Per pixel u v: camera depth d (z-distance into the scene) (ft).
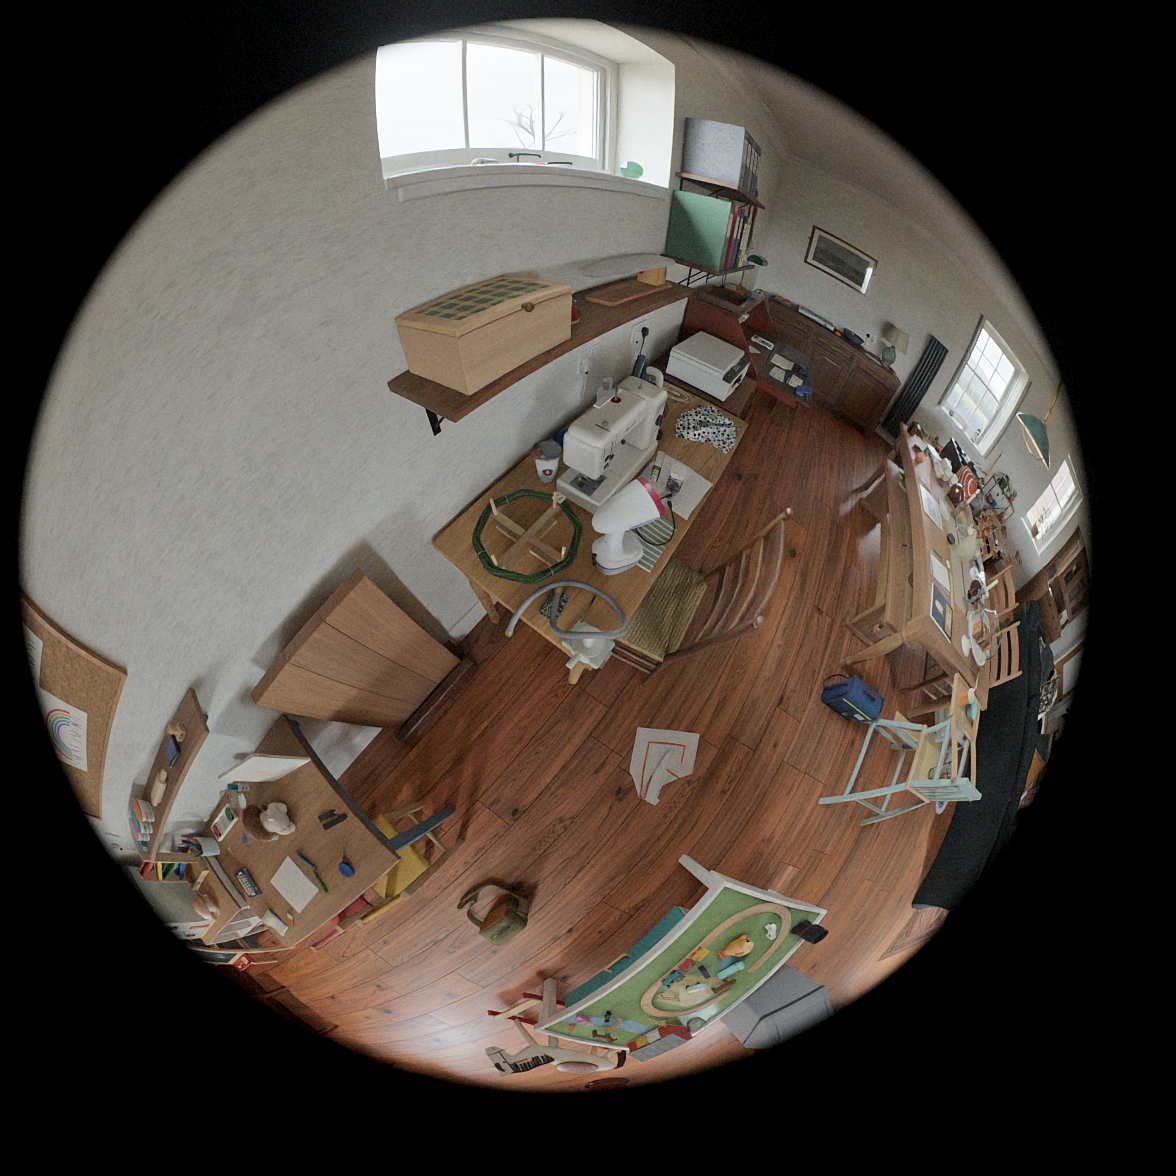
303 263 0.923
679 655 3.295
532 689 4.890
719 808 3.814
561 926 2.878
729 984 1.065
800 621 5.300
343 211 0.843
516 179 1.328
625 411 2.848
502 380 1.848
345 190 0.734
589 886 3.287
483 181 1.207
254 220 0.485
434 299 1.768
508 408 3.179
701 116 1.232
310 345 1.311
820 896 2.373
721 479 6.995
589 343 3.551
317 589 2.356
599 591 2.966
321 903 1.422
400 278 1.465
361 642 2.614
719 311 4.596
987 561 4.636
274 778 2.037
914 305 4.080
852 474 7.398
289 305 1.038
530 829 3.803
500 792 4.091
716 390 4.497
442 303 1.652
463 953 2.448
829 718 4.318
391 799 3.905
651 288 2.867
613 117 1.496
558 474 3.717
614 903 3.095
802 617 5.337
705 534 6.257
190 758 1.084
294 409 1.470
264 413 1.308
